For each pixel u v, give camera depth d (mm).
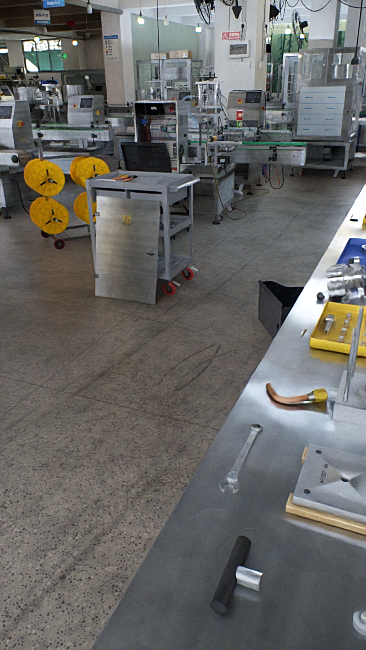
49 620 1475
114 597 1538
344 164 7826
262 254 4544
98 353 2930
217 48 7009
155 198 3429
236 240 4958
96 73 19745
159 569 639
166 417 2359
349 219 2214
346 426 896
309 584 617
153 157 4645
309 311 1343
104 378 2681
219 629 568
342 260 1706
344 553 656
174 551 664
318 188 7250
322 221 5563
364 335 1187
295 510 712
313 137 7846
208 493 756
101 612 1495
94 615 1487
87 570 1625
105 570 1624
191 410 2406
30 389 2596
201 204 6438
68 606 1514
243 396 987
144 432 2261
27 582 1589
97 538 1738
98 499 1901
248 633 563
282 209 6112
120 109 12695
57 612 1497
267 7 7009
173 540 680
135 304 3569
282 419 918
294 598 600
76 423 2329
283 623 573
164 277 3610
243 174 7495
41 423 2334
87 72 19875
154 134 5720
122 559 1660
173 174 3733
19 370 2771
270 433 882
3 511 1856
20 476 2020
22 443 2206
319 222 5526
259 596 604
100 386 2611
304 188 7268
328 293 1422
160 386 2601
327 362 1100
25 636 1434
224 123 7382
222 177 5496
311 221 5571
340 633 562
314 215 5814
